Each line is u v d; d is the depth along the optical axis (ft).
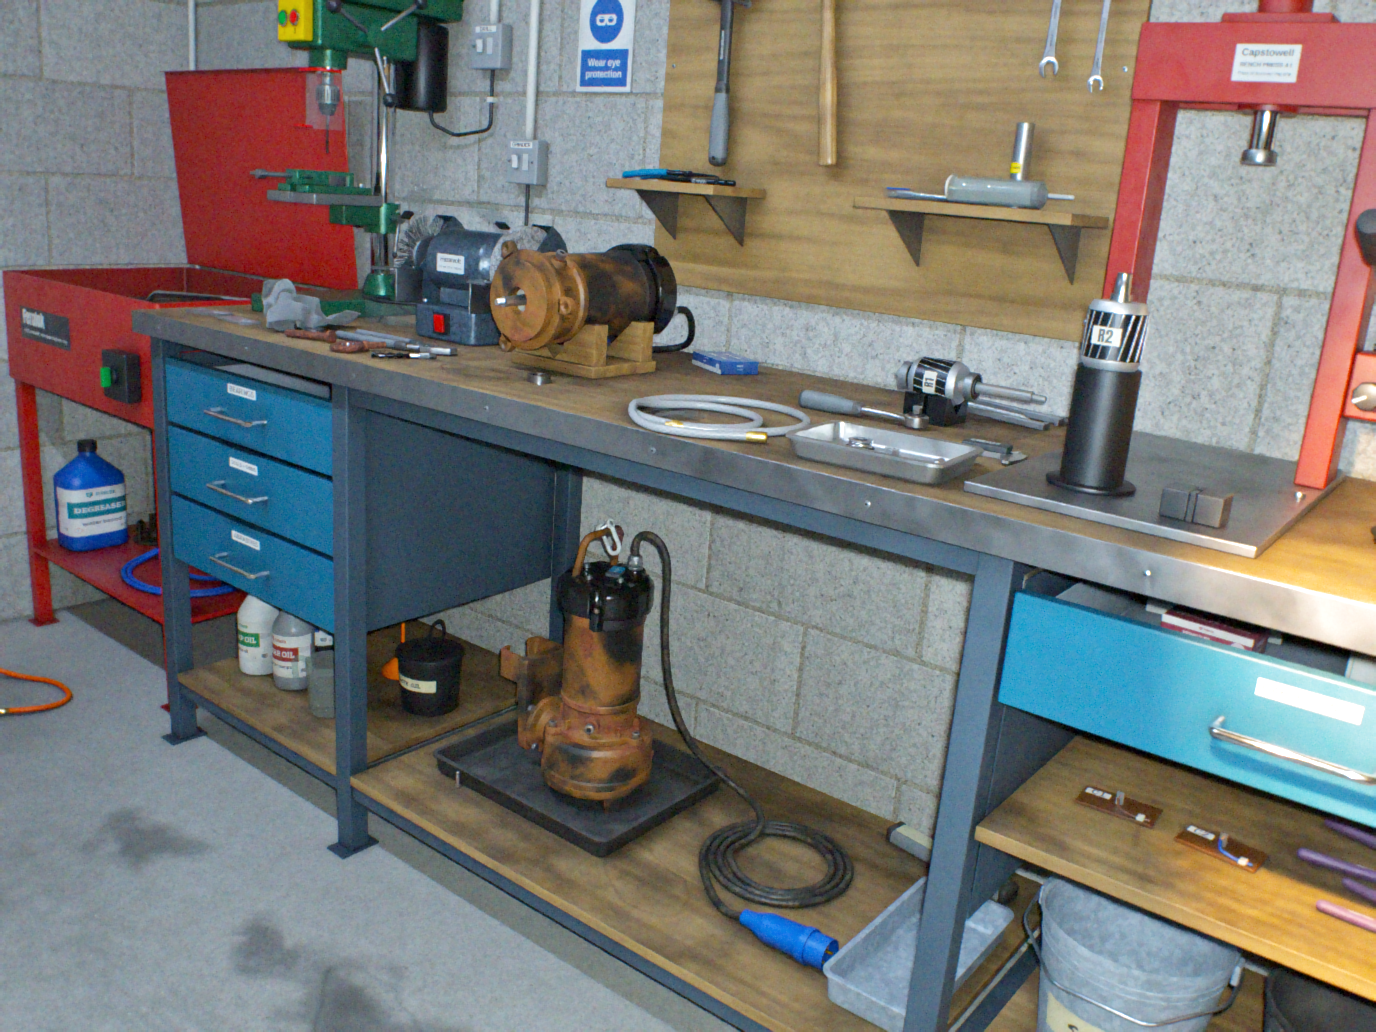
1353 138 4.678
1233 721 3.529
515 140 7.459
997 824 4.193
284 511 6.604
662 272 6.108
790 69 6.188
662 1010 5.673
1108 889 3.896
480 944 6.060
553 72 7.318
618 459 4.932
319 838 6.899
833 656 6.749
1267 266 4.969
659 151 6.907
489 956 5.971
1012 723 4.241
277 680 7.618
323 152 8.472
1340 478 4.666
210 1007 5.419
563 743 6.370
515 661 6.698
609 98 7.074
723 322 6.836
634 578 6.296
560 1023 5.527
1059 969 4.524
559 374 5.845
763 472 4.335
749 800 6.482
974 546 3.852
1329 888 3.905
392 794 6.469
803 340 6.509
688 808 6.575
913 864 6.174
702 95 6.567
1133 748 4.881
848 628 6.649
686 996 5.239
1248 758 3.519
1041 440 5.106
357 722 6.586
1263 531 3.678
